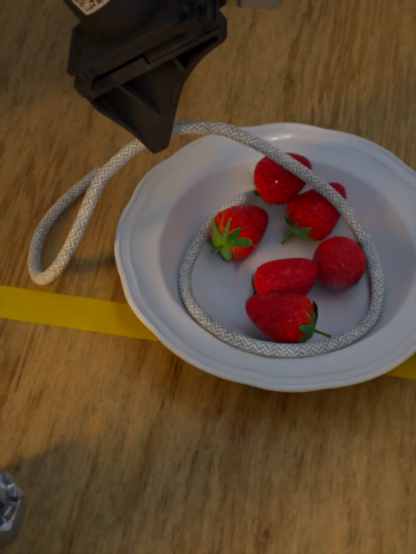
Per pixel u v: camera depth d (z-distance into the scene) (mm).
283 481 834
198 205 941
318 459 845
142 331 906
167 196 930
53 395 872
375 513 821
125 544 805
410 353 841
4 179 993
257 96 1054
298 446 851
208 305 906
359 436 856
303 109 1046
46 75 1065
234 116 1040
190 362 833
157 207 923
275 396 874
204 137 958
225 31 775
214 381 881
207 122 861
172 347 839
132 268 882
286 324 848
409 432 859
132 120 842
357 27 1109
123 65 789
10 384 877
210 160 952
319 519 818
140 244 900
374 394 877
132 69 788
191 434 855
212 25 764
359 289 920
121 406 867
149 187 929
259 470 839
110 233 961
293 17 1116
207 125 859
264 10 1121
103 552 801
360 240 916
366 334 870
